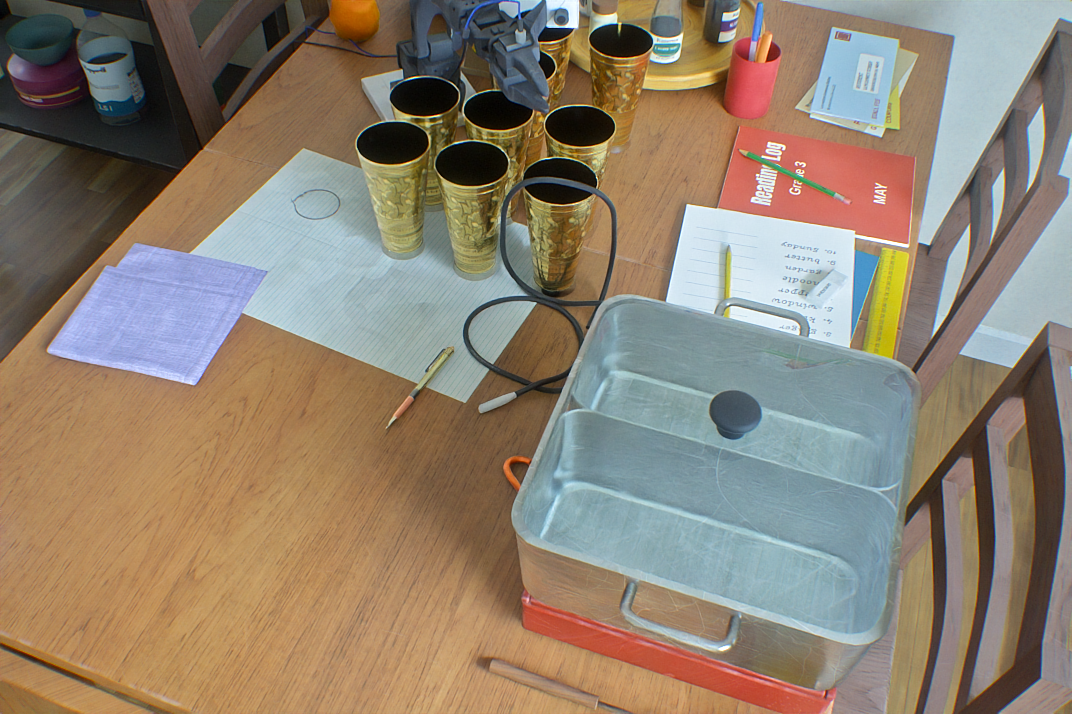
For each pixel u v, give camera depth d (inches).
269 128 58.73
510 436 44.73
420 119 49.32
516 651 38.24
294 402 45.73
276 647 38.16
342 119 59.45
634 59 53.03
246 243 52.41
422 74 55.48
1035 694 32.40
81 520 41.54
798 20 67.51
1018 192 55.55
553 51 54.22
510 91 45.79
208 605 39.21
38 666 38.67
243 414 45.23
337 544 41.05
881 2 70.27
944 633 43.24
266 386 46.30
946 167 77.28
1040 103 59.88
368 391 46.23
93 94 84.50
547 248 47.67
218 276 50.68
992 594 39.60
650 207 54.96
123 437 44.29
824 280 50.36
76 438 44.20
